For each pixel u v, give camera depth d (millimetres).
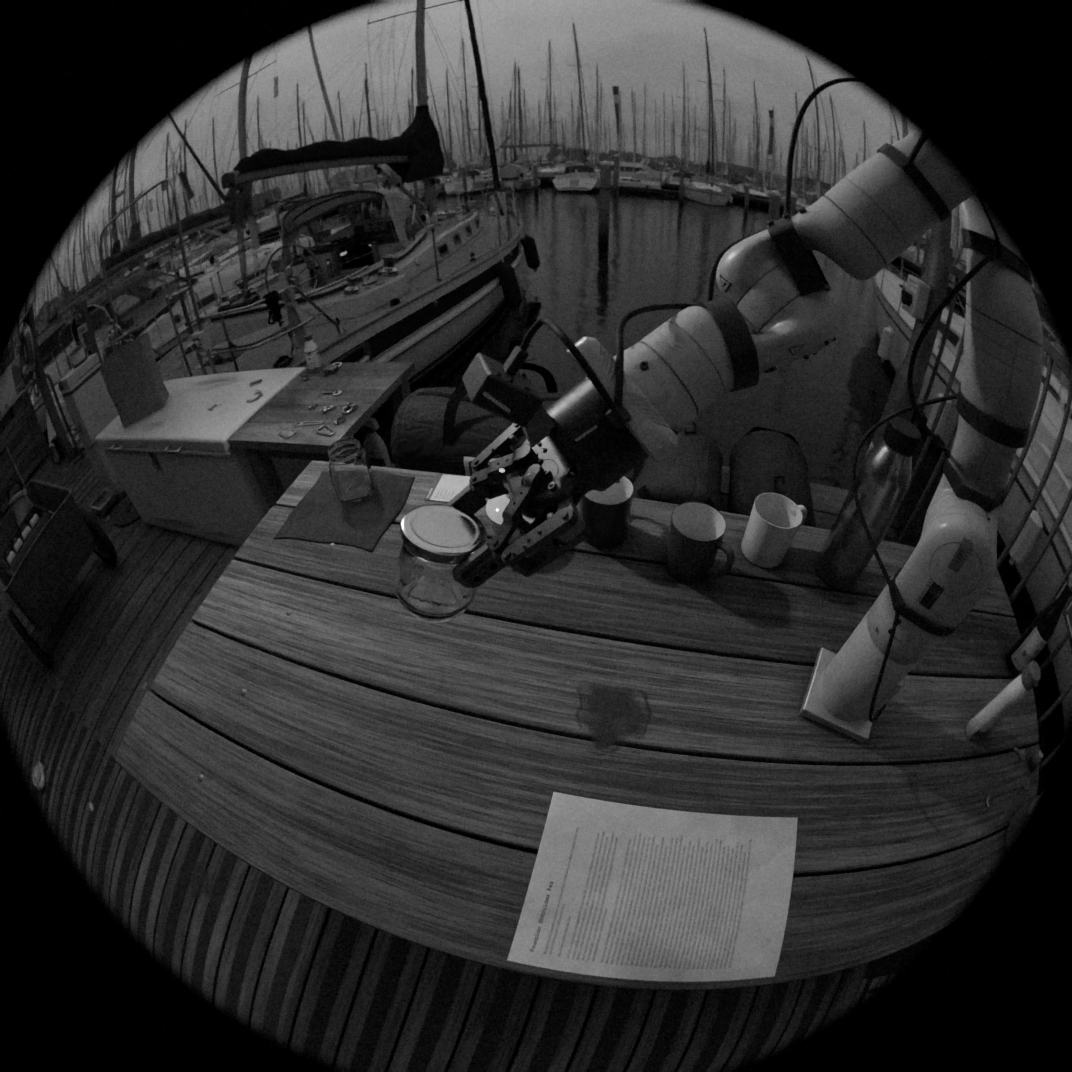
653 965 340
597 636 653
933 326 924
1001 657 533
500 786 503
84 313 1637
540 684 597
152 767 475
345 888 405
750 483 1094
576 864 434
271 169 3278
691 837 445
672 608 672
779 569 714
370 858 435
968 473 314
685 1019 664
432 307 4499
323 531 805
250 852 418
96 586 1697
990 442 267
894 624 378
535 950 363
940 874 319
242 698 572
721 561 731
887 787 441
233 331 4021
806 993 626
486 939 373
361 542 783
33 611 1075
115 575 1750
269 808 465
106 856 801
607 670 608
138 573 1757
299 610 685
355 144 4266
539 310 6707
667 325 313
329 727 551
